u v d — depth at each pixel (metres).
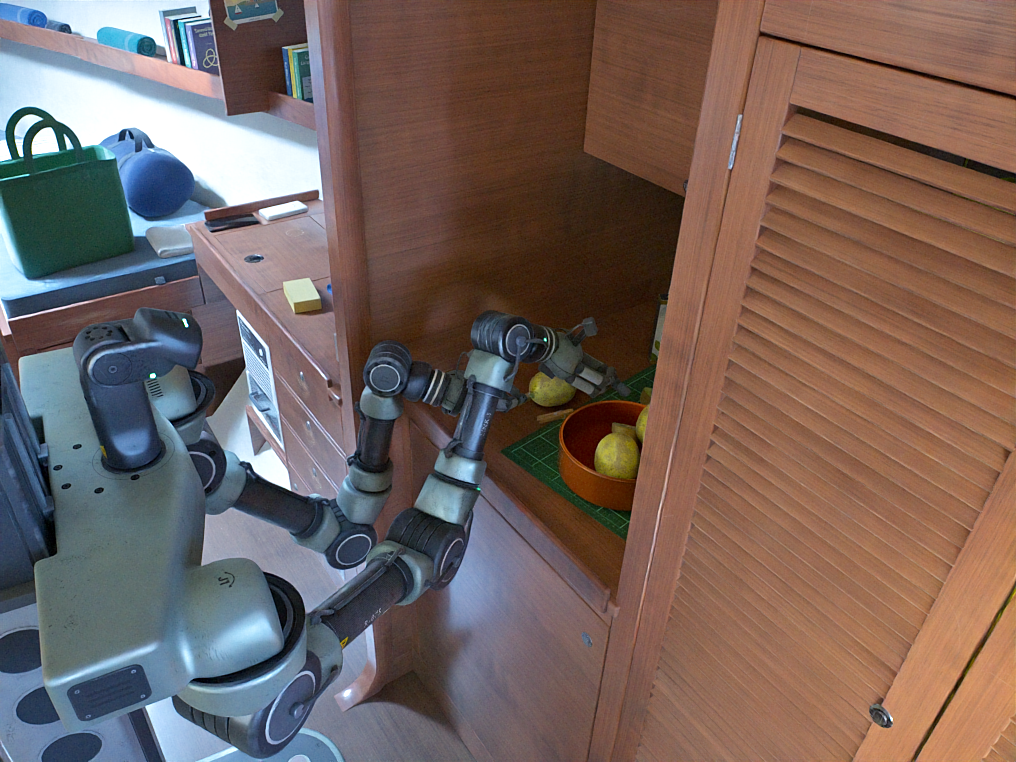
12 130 2.281
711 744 1.071
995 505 0.631
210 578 0.781
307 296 2.037
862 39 0.606
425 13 1.228
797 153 0.687
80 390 1.004
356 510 1.407
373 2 1.173
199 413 1.104
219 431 2.809
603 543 1.244
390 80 1.249
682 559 0.990
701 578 0.979
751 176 0.728
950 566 0.692
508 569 1.414
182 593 0.771
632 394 1.576
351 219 1.316
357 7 1.163
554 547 1.216
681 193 1.364
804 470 0.793
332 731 1.935
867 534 0.753
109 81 3.108
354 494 1.401
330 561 1.416
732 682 0.985
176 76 2.609
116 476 0.876
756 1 0.670
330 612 0.972
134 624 0.716
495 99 1.377
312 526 1.365
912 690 0.755
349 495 1.405
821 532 0.790
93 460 0.896
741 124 0.719
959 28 0.548
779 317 0.754
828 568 0.803
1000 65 0.534
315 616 0.942
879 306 0.675
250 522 2.502
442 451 1.222
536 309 1.692
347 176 1.274
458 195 1.431
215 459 1.162
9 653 0.820
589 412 1.425
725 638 0.965
